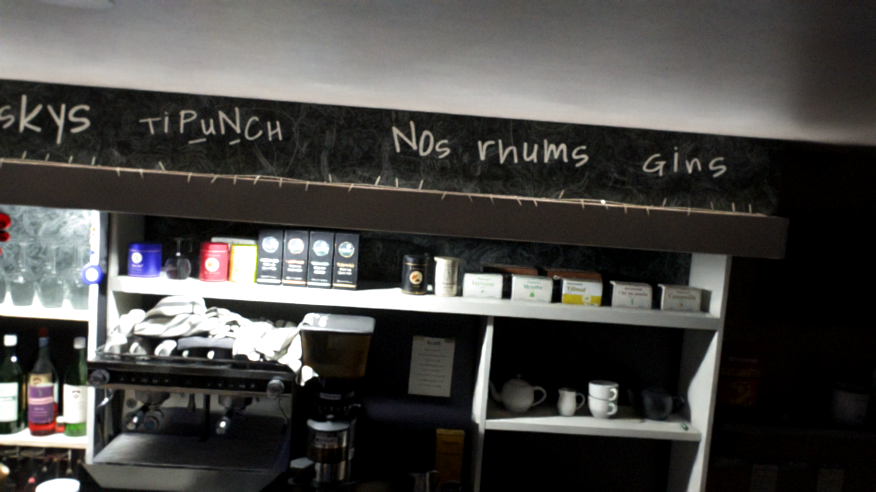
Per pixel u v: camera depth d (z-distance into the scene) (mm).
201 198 1963
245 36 948
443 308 2314
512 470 2667
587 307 2363
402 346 2603
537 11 675
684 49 811
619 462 2679
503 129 2048
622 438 2670
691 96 1236
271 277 2316
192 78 1572
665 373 2650
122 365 2079
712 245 2029
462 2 661
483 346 2425
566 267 2596
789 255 2567
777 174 2091
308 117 2025
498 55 950
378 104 1907
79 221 2515
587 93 1305
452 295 2365
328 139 2033
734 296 2634
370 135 2036
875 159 2600
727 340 2650
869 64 818
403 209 1986
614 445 2672
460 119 2041
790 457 2707
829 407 2581
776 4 586
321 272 2320
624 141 2064
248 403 2183
